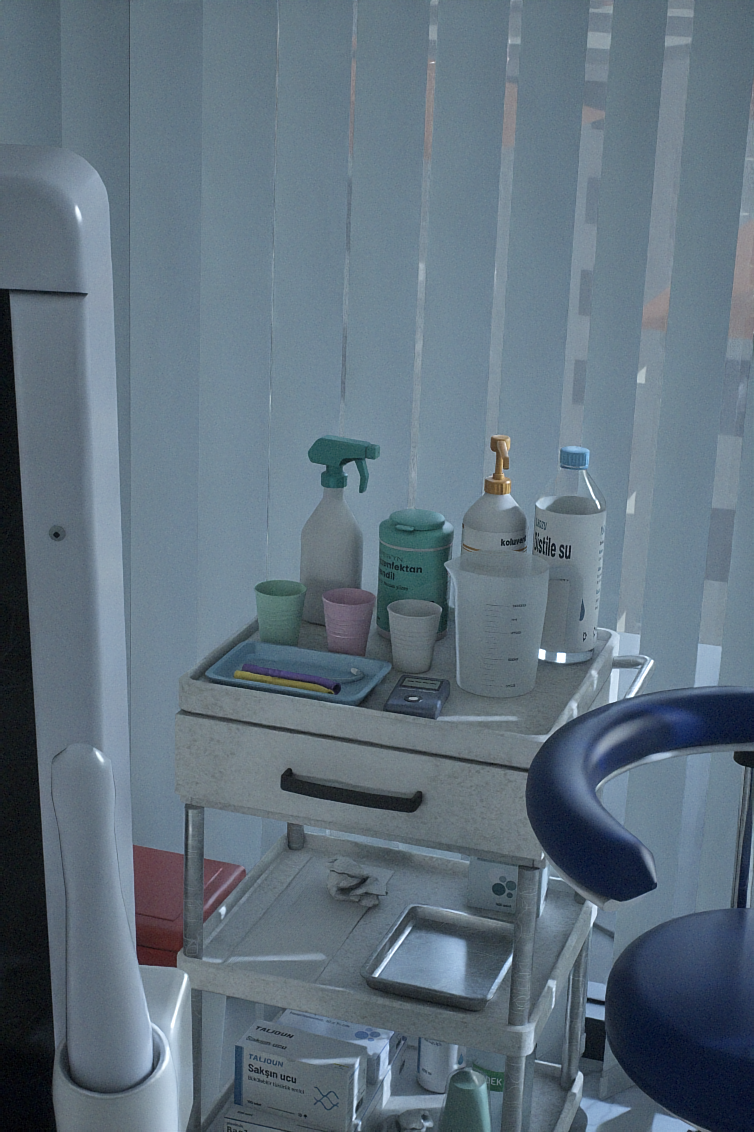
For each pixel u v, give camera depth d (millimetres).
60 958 662
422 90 2624
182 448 2875
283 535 2800
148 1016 629
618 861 1662
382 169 2616
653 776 2744
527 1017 2215
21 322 561
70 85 2692
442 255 2601
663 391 2535
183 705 2228
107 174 2779
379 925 2468
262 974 2303
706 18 2402
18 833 647
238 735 2214
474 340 2680
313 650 2329
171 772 3026
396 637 2310
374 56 2557
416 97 2621
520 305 2588
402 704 2165
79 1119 628
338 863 2527
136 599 2892
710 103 2448
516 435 2649
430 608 2344
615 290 2562
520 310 2590
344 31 2630
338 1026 2600
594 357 2560
